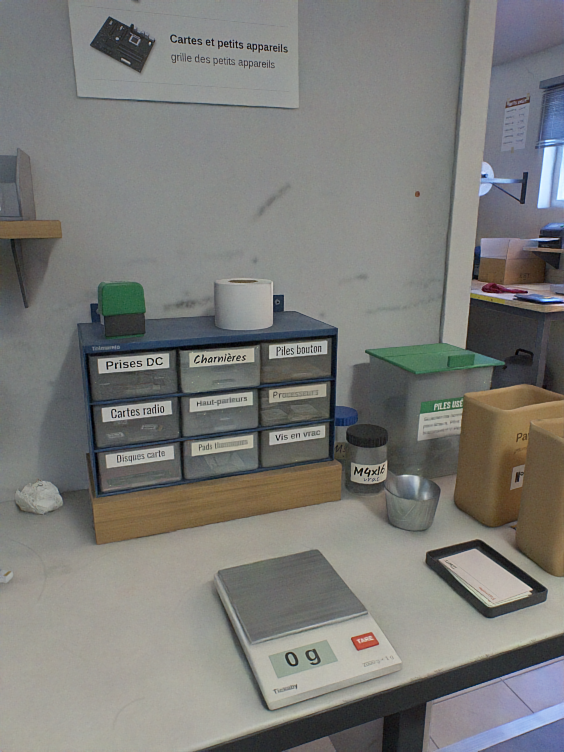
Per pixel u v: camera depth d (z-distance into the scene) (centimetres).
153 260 79.9
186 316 83.5
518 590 60.5
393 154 88.7
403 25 84.1
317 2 78.9
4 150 70.2
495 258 338.8
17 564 65.9
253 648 50.7
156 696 47.9
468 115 90.3
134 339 68.0
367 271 92.2
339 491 80.6
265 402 83.0
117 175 75.5
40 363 78.0
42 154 71.8
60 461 82.4
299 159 83.6
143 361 67.5
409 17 84.1
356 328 94.1
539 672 165.8
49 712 46.4
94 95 71.9
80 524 74.5
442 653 52.8
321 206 86.6
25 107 69.9
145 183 77.0
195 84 75.8
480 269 351.3
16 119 69.9
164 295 81.6
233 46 76.3
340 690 48.6
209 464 77.1
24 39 68.1
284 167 83.1
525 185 357.5
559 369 346.6
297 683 47.6
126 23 71.3
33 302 75.8
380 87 85.2
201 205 80.3
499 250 355.0
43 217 73.6
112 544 70.0
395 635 55.0
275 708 46.3
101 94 72.1
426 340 99.7
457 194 93.3
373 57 83.7
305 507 79.0
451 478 87.9
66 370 79.5
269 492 76.5
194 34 74.3
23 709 46.6
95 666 51.1
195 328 74.8
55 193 73.4
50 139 71.7
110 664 51.3
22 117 70.0
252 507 76.2
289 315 84.7
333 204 87.2
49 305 76.6
